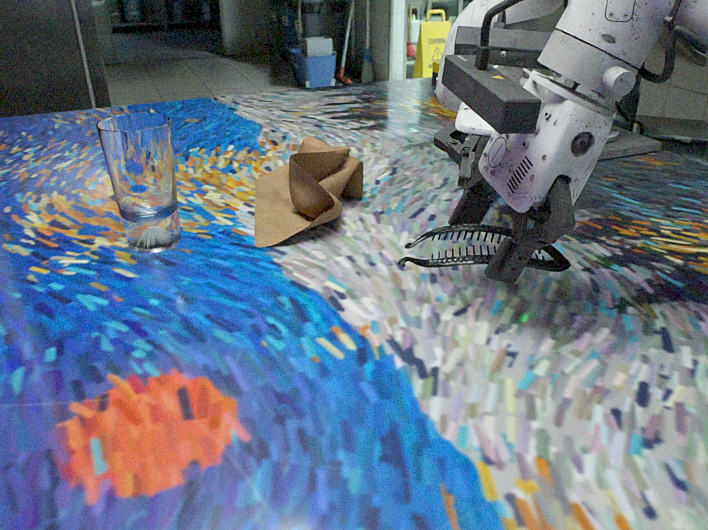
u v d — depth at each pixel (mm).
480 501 383
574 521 370
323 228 738
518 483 396
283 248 692
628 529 364
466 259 554
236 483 397
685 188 850
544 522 369
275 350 523
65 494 389
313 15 5408
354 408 459
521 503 382
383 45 5091
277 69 5964
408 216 769
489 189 603
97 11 5979
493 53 650
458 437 432
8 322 562
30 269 651
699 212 777
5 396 472
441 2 7217
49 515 375
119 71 5931
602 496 386
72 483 397
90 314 574
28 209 794
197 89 5217
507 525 368
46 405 463
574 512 376
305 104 1272
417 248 691
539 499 384
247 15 6514
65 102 2054
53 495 388
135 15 8153
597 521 370
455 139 668
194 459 415
